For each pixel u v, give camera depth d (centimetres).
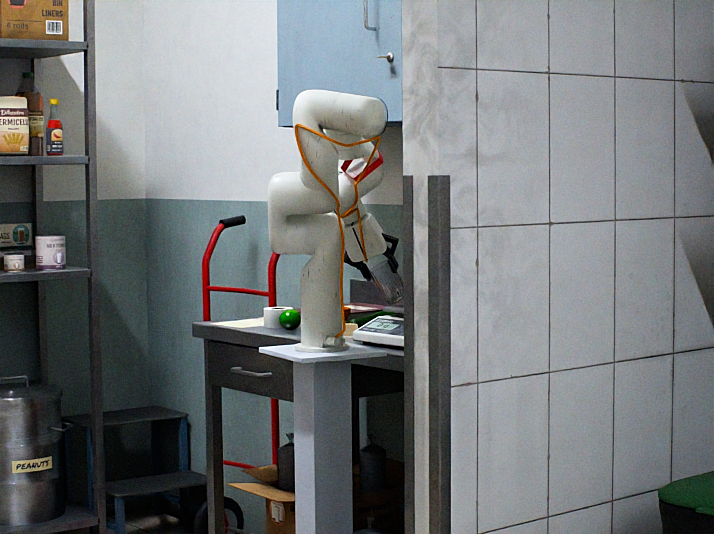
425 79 261.5
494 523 274.1
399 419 420.0
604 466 293.9
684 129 305.1
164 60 514.8
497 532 274.7
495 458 273.3
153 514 528.5
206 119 494.4
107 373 523.9
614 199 291.5
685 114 305.1
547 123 277.7
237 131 479.5
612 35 288.8
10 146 453.9
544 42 276.1
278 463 393.5
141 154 528.5
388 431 424.3
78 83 510.2
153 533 500.7
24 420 459.5
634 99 294.0
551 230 279.9
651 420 302.9
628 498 299.5
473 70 264.4
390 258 352.5
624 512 298.9
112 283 523.4
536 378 279.3
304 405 321.0
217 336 385.0
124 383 528.7
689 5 304.5
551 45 277.4
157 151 521.7
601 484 293.6
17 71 494.6
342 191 335.0
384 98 369.1
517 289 274.7
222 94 485.6
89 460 487.2
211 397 393.7
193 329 394.5
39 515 464.1
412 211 266.1
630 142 293.8
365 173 335.4
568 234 283.1
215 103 489.4
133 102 525.1
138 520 519.3
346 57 380.7
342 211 345.5
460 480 267.6
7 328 497.3
